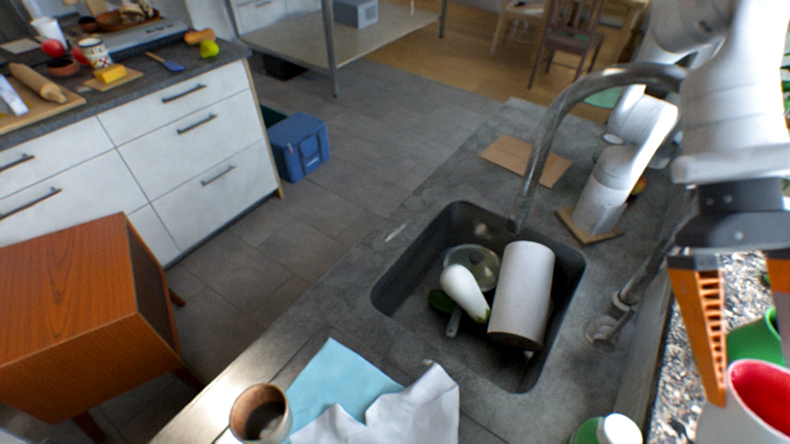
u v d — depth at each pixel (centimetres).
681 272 33.2
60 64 142.5
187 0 328.6
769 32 31.0
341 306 77.4
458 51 412.2
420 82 355.7
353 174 254.2
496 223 100.3
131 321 110.5
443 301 94.7
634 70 44.0
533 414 63.7
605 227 91.5
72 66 144.6
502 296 87.0
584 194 89.8
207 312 177.3
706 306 33.5
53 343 102.2
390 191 242.9
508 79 365.8
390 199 237.4
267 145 206.0
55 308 109.7
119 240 128.7
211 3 346.2
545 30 317.3
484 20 488.7
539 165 58.5
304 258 201.9
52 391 111.1
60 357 105.3
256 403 60.9
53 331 104.6
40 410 113.1
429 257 104.5
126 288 115.2
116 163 146.4
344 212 227.9
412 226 94.2
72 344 104.7
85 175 139.3
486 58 400.8
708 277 33.1
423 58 395.9
